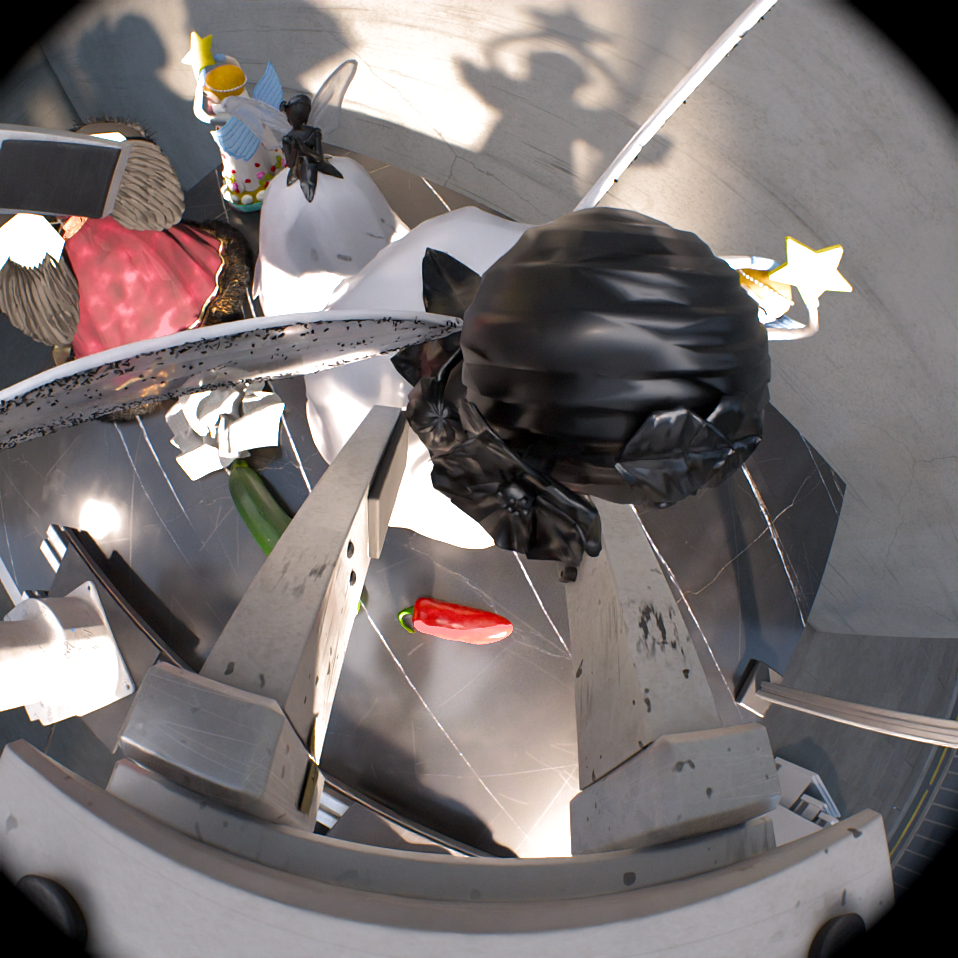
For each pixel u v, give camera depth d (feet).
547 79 1.337
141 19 1.314
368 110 2.030
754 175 1.170
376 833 1.002
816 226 1.137
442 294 0.291
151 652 1.056
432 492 0.369
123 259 0.967
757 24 0.556
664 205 1.638
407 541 1.361
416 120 1.965
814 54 0.509
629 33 0.912
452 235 0.332
